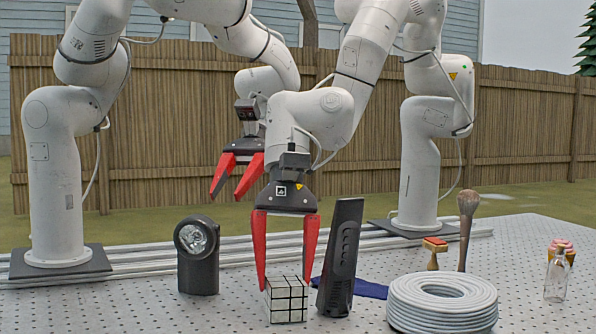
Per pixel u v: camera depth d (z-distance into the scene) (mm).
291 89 1145
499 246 1272
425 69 1196
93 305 845
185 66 5533
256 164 1050
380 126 6764
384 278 1032
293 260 1123
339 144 975
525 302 914
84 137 5226
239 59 5821
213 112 5784
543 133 8178
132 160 5475
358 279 997
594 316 848
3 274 936
